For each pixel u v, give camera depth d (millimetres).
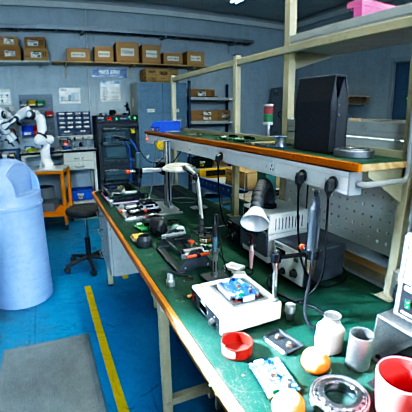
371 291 1122
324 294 1113
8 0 4300
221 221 1893
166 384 1483
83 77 4971
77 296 2654
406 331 710
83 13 4770
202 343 879
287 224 1321
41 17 4559
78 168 4692
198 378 1811
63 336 2155
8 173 2295
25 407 1577
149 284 1212
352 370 766
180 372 1856
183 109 5235
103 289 2769
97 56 4770
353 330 788
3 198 2250
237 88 1822
